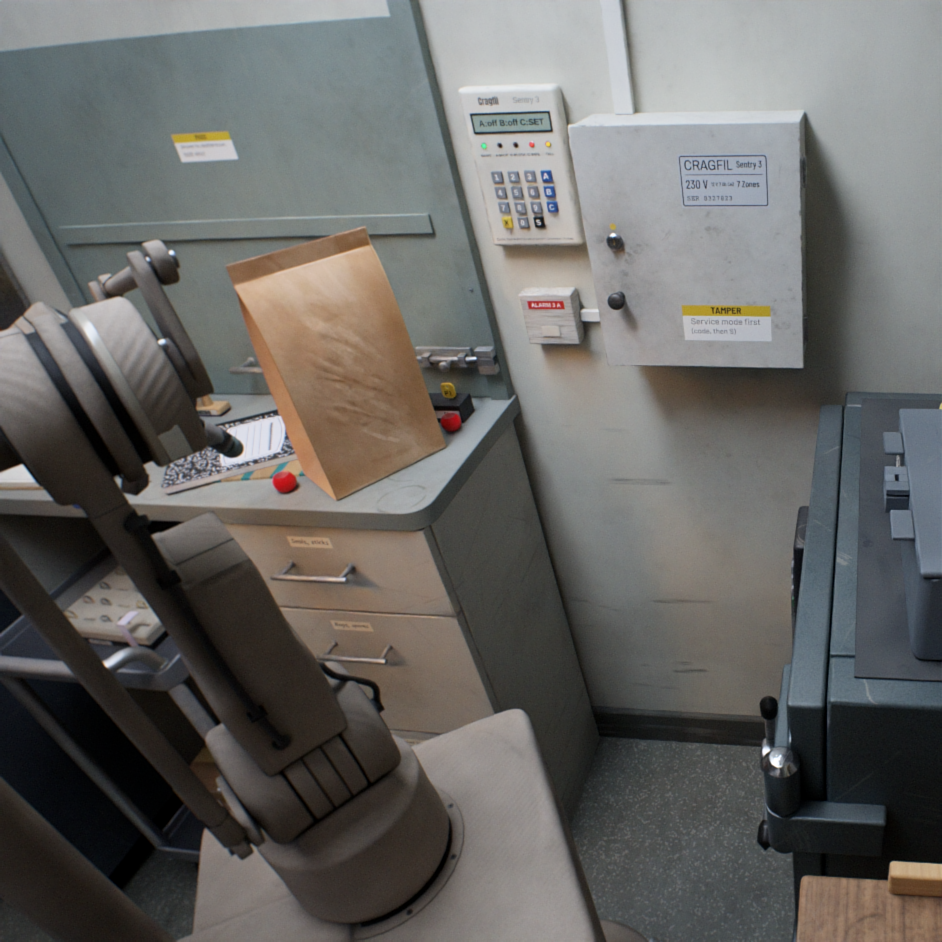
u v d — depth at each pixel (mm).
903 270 1147
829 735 739
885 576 844
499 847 767
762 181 987
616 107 1028
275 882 734
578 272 1191
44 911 526
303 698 576
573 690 1684
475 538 1222
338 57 1012
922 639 723
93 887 556
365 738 635
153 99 1059
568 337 1222
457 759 855
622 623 1652
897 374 1250
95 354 391
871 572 850
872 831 790
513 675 1377
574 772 1702
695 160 978
